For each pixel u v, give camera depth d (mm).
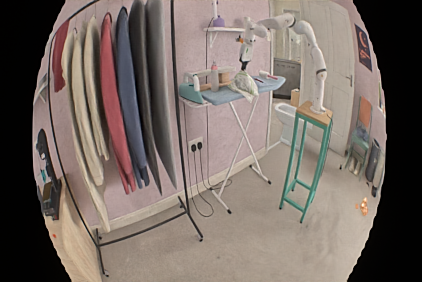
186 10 1184
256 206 1600
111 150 1185
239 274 1065
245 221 1473
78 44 475
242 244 1284
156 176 898
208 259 1195
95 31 635
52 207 533
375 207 825
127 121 731
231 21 1424
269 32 1697
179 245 1301
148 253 1208
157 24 674
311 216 1364
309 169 1927
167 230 1420
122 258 1113
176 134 1475
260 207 1584
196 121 1546
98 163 713
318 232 1187
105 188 1133
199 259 1196
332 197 1466
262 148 2202
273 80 1543
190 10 1200
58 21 468
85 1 657
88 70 542
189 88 1164
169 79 1299
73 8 583
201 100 1100
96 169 689
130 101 709
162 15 659
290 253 1118
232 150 1899
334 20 1517
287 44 4984
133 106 723
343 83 1750
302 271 936
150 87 928
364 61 1296
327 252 964
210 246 1293
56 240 387
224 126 1738
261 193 1730
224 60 1514
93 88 584
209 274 1086
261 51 1723
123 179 818
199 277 1066
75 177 1019
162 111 845
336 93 1933
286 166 2034
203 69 1432
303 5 1976
